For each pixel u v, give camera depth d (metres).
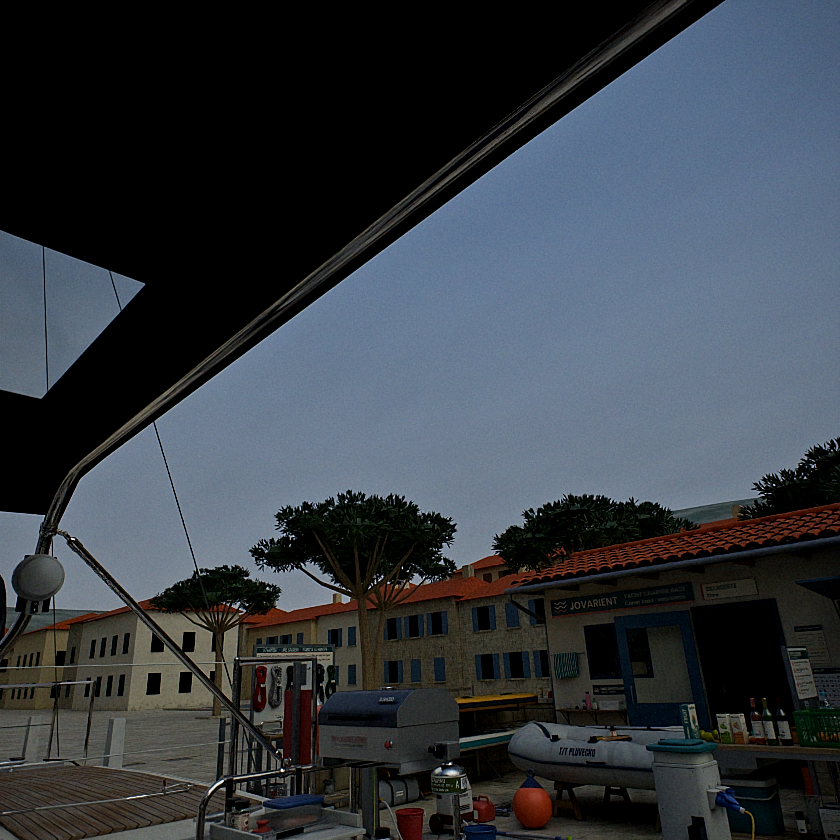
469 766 9.207
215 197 0.753
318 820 1.981
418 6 0.555
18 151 0.674
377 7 0.553
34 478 1.539
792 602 7.715
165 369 1.162
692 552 8.179
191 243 0.829
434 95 0.646
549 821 6.467
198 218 0.785
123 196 0.742
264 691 7.302
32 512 1.588
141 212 0.769
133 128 0.653
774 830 4.583
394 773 7.841
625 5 0.570
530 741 6.903
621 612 9.265
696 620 8.456
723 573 8.362
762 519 9.422
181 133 0.663
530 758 6.732
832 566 7.497
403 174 0.749
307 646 7.903
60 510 1.587
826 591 6.984
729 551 8.102
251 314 0.974
